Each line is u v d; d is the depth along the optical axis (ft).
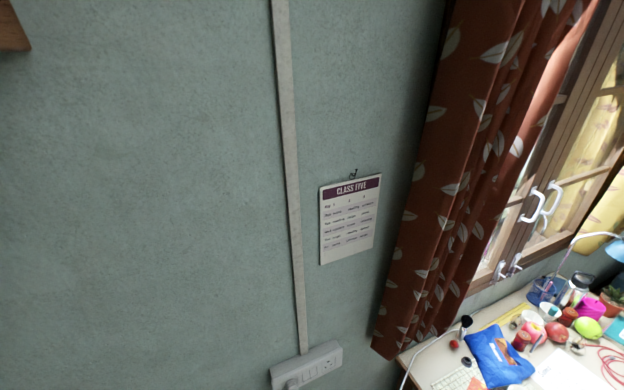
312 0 1.212
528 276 4.213
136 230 1.346
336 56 1.372
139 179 1.246
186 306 1.689
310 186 1.672
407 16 1.435
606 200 3.540
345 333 2.655
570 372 3.139
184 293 1.638
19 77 0.938
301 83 1.360
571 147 2.821
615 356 3.275
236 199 1.500
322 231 1.865
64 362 1.509
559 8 1.215
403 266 2.062
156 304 1.590
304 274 2.015
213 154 1.336
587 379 3.069
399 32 1.457
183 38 1.080
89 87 1.027
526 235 3.375
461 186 1.643
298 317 2.168
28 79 0.950
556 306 3.819
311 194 1.703
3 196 1.067
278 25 1.171
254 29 1.168
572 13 1.321
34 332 1.362
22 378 1.447
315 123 1.492
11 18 0.824
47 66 0.955
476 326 3.677
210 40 1.120
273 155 1.473
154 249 1.430
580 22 1.309
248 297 1.879
